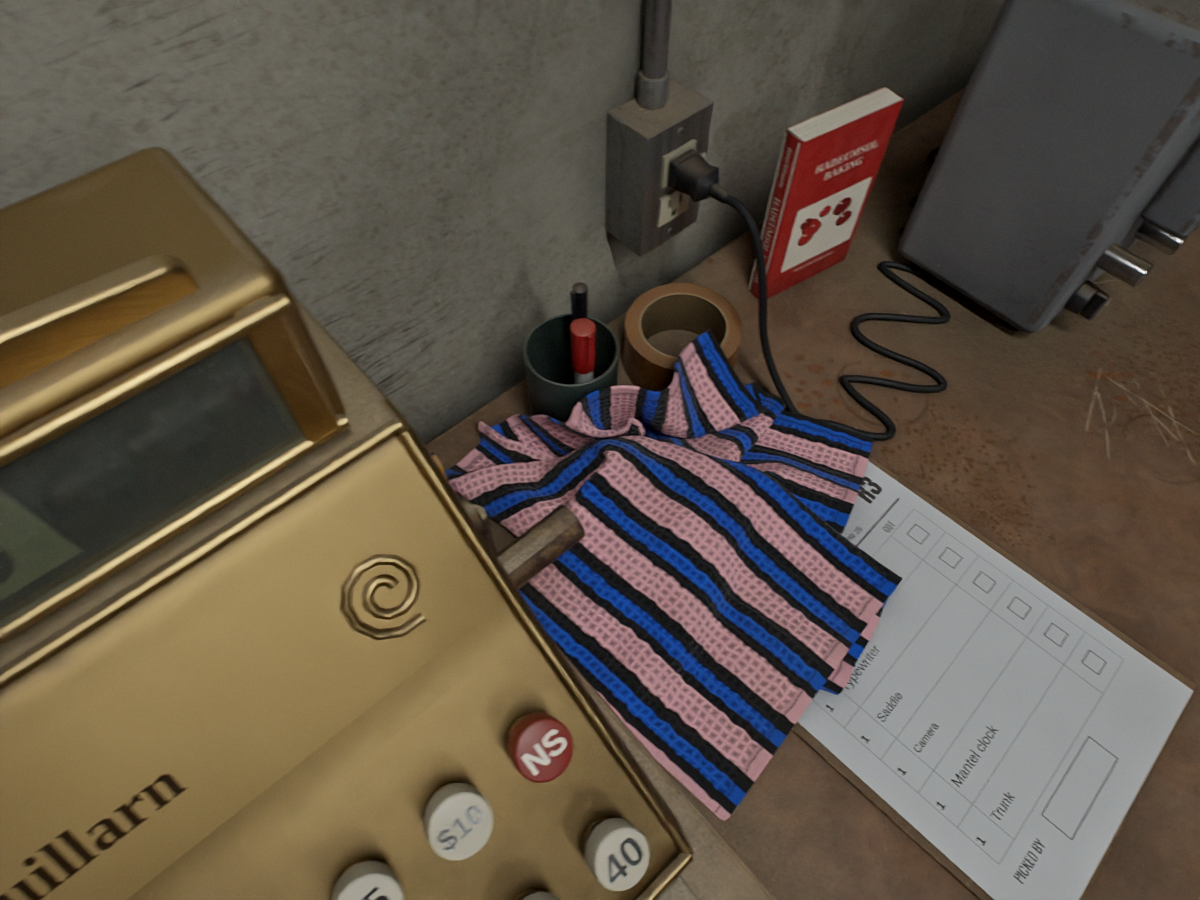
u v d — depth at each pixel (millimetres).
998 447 649
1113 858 477
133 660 225
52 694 216
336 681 253
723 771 501
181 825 234
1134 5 499
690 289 685
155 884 231
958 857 474
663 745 510
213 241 206
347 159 443
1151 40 497
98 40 324
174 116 364
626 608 541
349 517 252
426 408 652
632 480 563
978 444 651
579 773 287
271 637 243
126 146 358
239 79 373
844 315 733
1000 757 507
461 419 700
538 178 563
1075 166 578
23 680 213
